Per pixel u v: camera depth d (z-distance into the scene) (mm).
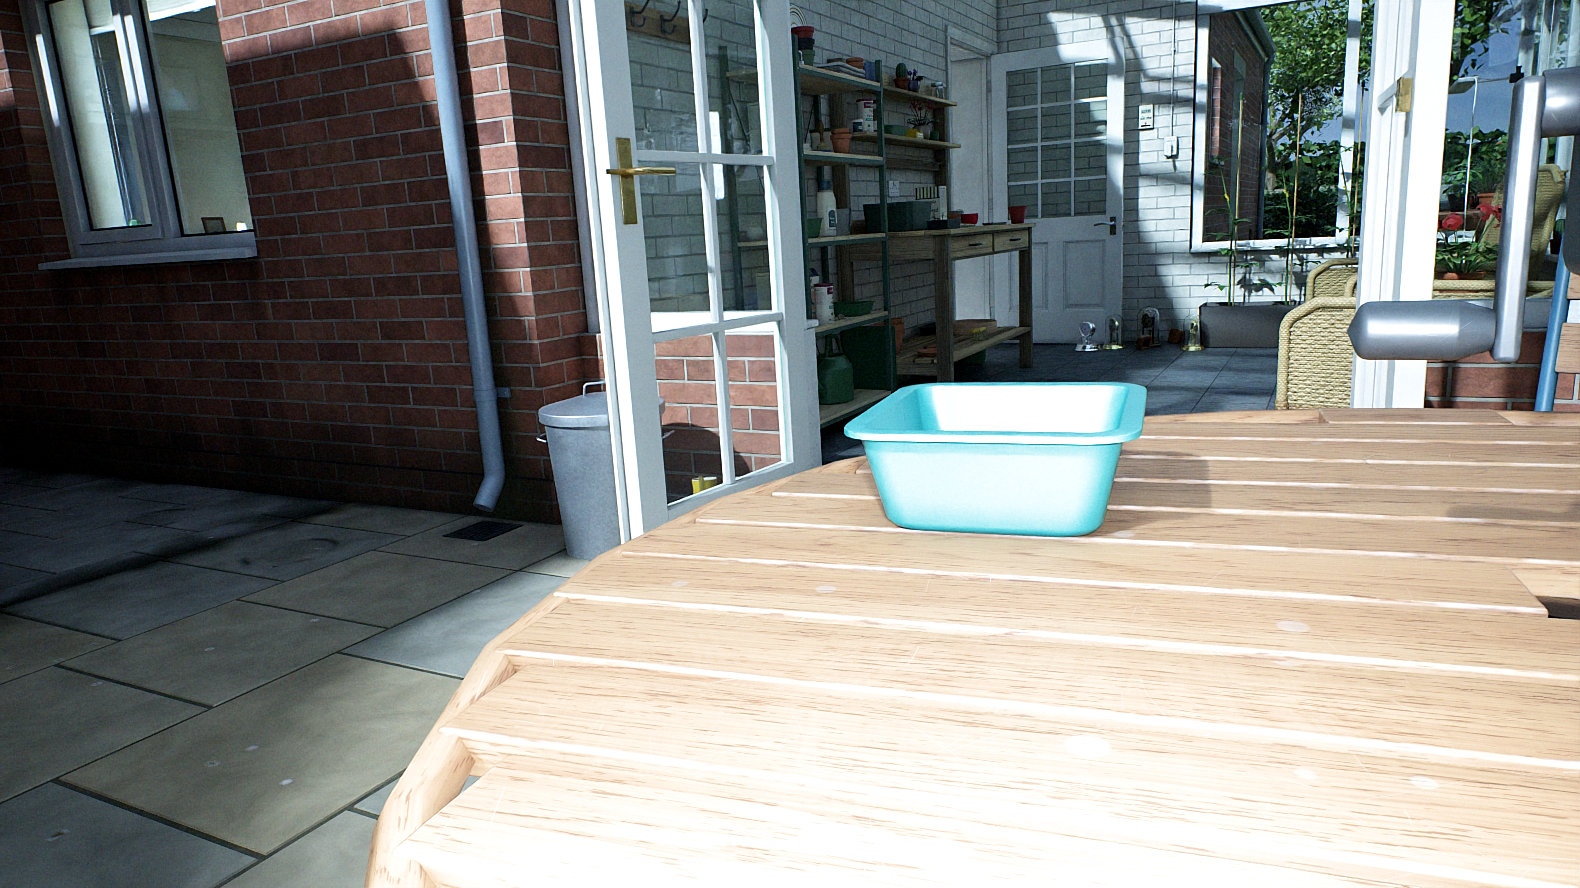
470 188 3133
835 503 625
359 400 3633
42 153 4333
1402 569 460
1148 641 400
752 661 402
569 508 2906
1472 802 282
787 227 2831
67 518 3780
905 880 262
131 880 1523
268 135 3559
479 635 2405
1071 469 510
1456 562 465
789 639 421
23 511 3932
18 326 4603
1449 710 333
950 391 672
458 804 310
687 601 472
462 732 358
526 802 309
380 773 1793
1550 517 521
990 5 6940
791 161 2824
